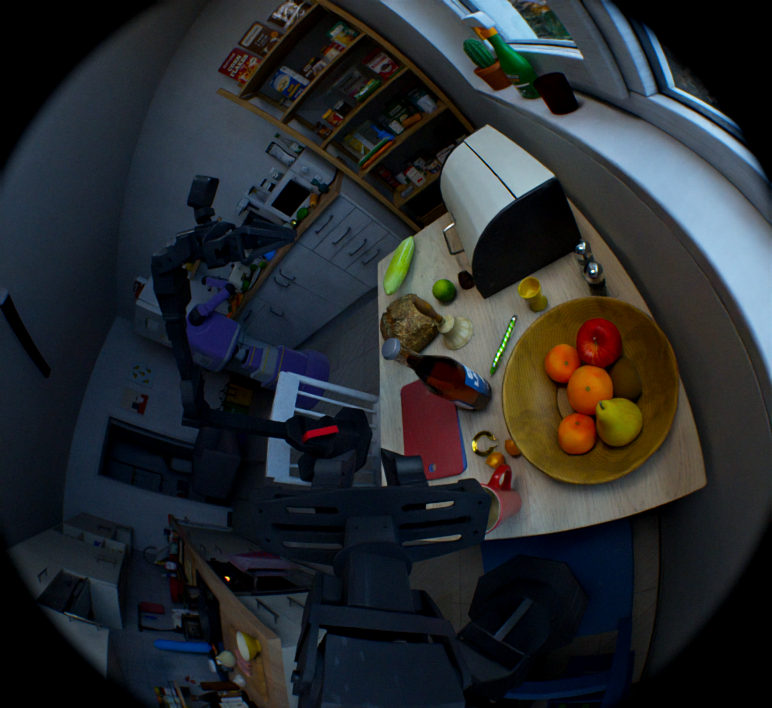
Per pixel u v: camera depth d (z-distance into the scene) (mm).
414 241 889
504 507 318
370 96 1036
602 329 306
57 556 490
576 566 432
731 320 107
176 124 1142
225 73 866
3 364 510
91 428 2174
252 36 694
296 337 2688
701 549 160
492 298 586
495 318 564
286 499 144
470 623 242
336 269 1951
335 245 1761
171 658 501
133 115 831
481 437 495
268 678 377
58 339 1260
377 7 361
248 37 693
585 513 305
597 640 429
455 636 67
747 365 90
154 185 1520
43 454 1097
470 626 236
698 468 190
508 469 366
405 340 657
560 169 446
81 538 1022
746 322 83
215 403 3729
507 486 383
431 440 567
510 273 528
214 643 672
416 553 151
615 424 257
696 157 109
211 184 290
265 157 1569
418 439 592
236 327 2001
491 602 279
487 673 160
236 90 1065
